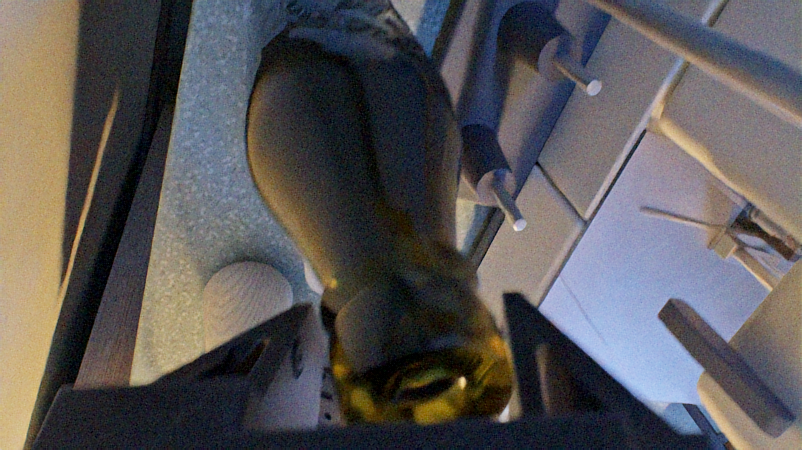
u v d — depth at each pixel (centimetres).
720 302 36.2
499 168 29.8
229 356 11.6
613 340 36.2
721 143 23.3
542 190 34.5
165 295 38.9
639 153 28.3
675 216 31.2
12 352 37.2
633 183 29.3
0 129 26.9
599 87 24.2
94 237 64.9
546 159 34.7
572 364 11.7
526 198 36.0
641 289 34.0
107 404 9.0
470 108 32.5
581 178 31.3
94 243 65.8
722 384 21.9
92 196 57.9
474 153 31.1
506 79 32.0
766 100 12.8
